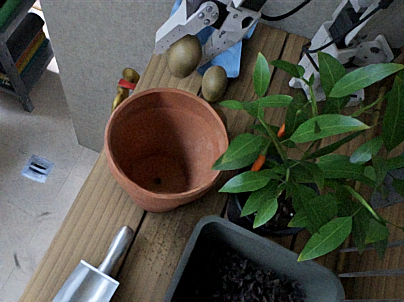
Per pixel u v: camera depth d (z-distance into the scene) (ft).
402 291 1.194
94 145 4.542
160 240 1.467
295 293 1.258
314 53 1.575
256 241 1.122
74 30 2.781
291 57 1.902
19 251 4.116
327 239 0.868
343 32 1.410
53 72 5.133
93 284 1.367
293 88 1.824
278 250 1.112
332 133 0.786
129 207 1.512
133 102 1.271
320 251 0.872
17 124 4.761
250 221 1.230
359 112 0.976
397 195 1.171
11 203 4.332
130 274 1.404
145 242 1.459
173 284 1.047
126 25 2.508
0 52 3.821
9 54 3.931
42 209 4.330
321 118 0.824
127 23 2.488
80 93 3.557
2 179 4.443
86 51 2.940
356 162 0.947
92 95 3.495
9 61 3.977
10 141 4.655
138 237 1.465
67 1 2.553
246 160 0.952
